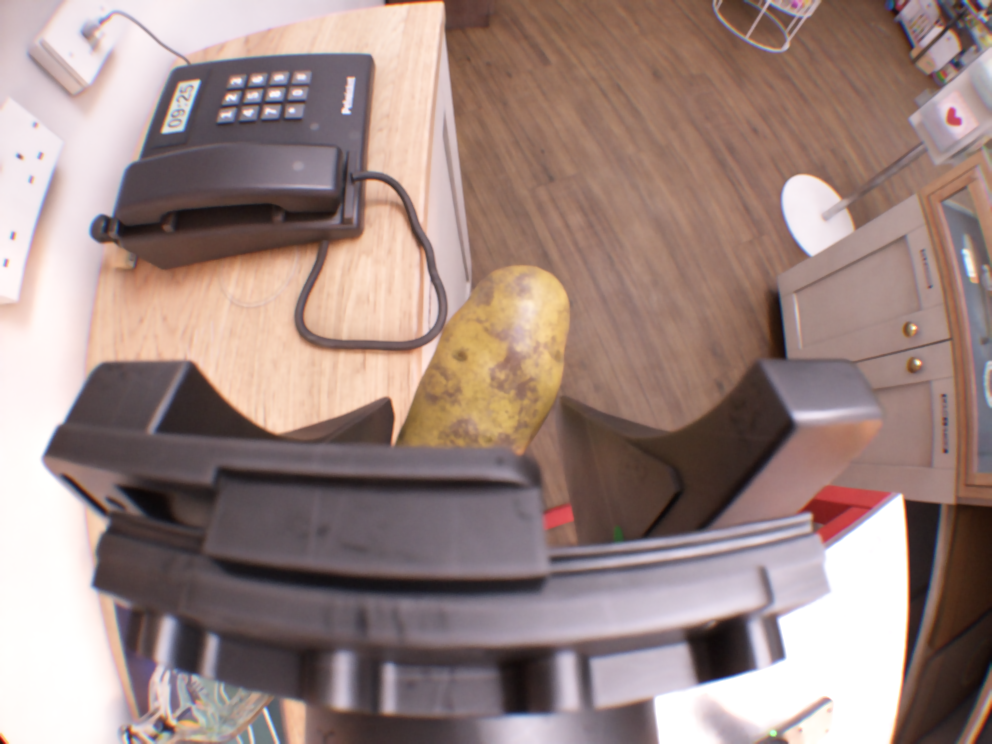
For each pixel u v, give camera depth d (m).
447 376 0.141
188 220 0.265
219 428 0.051
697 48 1.422
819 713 0.285
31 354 0.231
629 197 1.301
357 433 0.112
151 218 0.243
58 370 0.267
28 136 0.166
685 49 1.418
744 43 1.447
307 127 0.302
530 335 0.143
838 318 0.913
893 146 1.411
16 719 0.094
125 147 0.324
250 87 0.289
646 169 1.319
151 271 0.317
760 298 1.266
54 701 0.154
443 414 0.140
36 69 0.159
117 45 0.255
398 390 0.307
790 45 1.469
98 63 0.220
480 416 0.140
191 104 0.272
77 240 0.281
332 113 0.310
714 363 1.233
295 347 0.310
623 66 1.387
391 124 0.338
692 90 1.382
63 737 0.138
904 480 0.650
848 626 0.310
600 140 1.330
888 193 1.362
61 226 0.255
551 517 0.963
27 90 0.160
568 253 1.269
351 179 0.296
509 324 0.142
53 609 0.205
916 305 0.638
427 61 0.350
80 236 0.284
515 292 0.145
